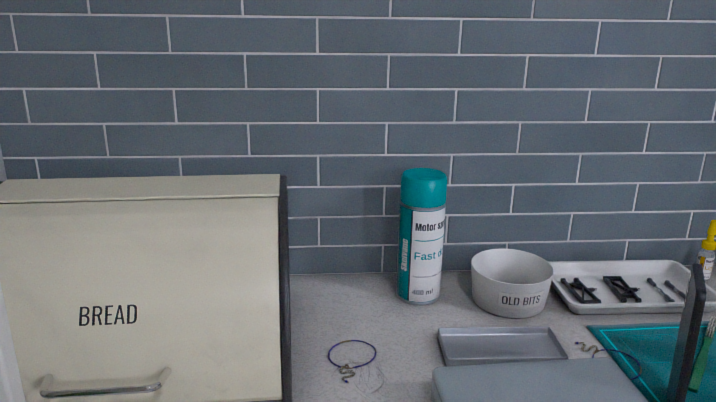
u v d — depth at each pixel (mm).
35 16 798
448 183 926
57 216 708
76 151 863
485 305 858
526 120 902
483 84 878
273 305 663
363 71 857
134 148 868
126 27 811
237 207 740
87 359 636
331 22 831
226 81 846
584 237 977
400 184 920
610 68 885
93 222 702
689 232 991
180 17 813
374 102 874
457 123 896
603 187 949
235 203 750
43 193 759
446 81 872
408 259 858
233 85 849
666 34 874
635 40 874
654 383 712
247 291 665
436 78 869
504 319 845
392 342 788
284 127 875
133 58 826
